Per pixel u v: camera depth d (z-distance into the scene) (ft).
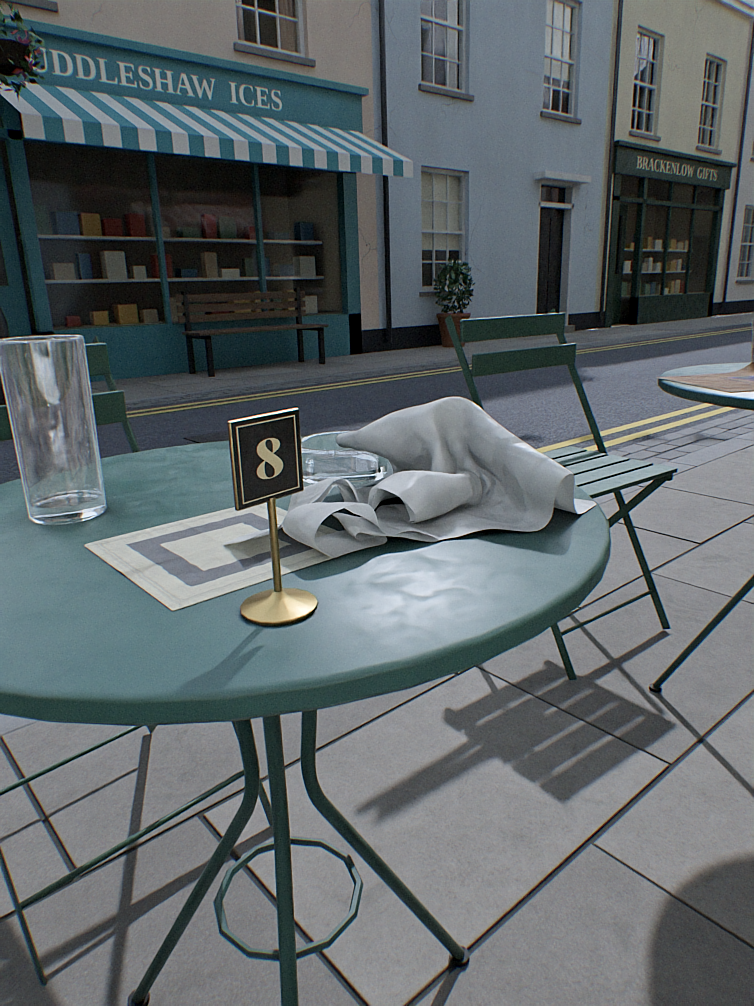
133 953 3.248
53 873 3.710
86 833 3.982
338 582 1.486
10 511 2.038
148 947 3.275
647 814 4.016
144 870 3.711
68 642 1.261
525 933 3.292
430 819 4.012
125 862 3.767
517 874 3.623
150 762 4.567
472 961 3.163
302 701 1.125
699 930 3.284
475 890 3.535
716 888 3.518
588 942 3.239
